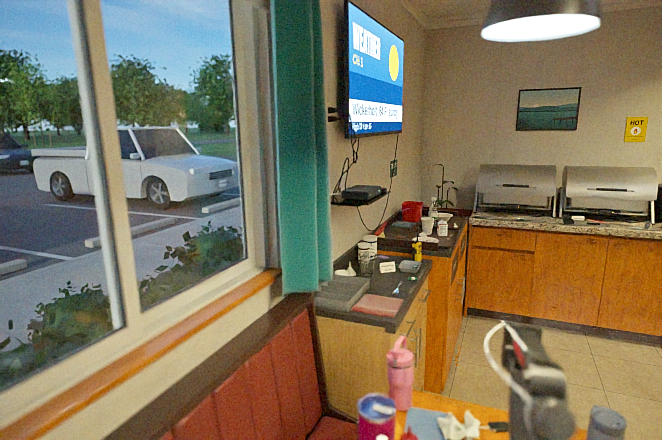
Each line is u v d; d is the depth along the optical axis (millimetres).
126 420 1021
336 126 2116
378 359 1756
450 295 2583
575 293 3303
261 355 1422
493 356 3082
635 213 3297
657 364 2951
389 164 3103
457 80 3937
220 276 1465
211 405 1187
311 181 1524
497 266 3495
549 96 3662
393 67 2706
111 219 1013
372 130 2399
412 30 3451
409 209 3211
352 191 1905
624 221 3310
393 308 1813
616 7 3342
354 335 1778
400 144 3365
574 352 3119
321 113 1581
